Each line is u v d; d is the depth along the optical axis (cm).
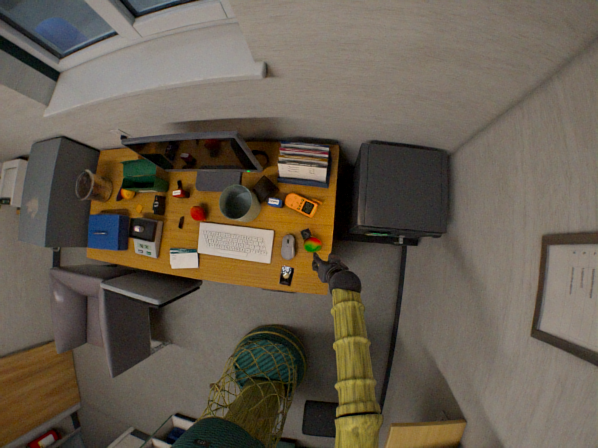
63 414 169.9
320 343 178.1
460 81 53.6
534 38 31.3
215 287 187.1
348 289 59.5
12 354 135.1
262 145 111.7
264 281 108.9
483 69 46.4
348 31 44.3
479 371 64.9
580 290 33.6
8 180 113.7
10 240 144.6
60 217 102.0
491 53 40.4
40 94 60.5
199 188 112.0
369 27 42.2
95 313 143.6
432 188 92.4
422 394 103.3
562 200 40.9
